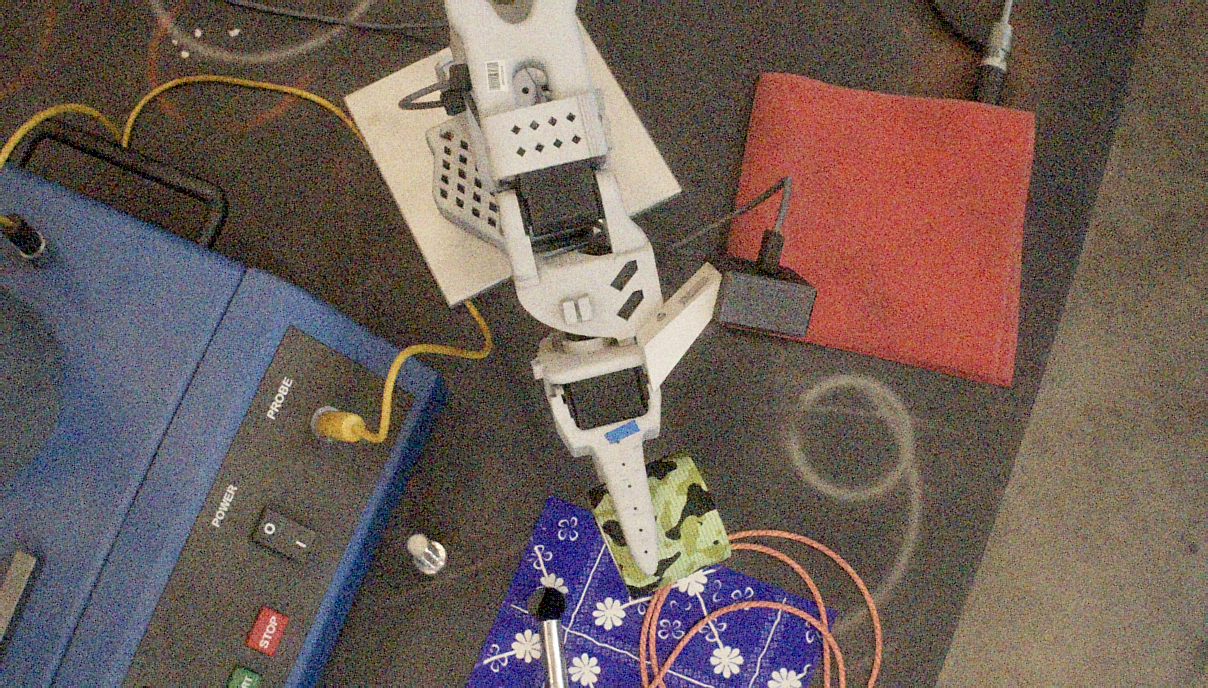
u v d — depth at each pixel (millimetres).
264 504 653
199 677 632
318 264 783
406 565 733
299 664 665
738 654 718
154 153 805
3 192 679
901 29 830
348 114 812
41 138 715
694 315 586
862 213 788
